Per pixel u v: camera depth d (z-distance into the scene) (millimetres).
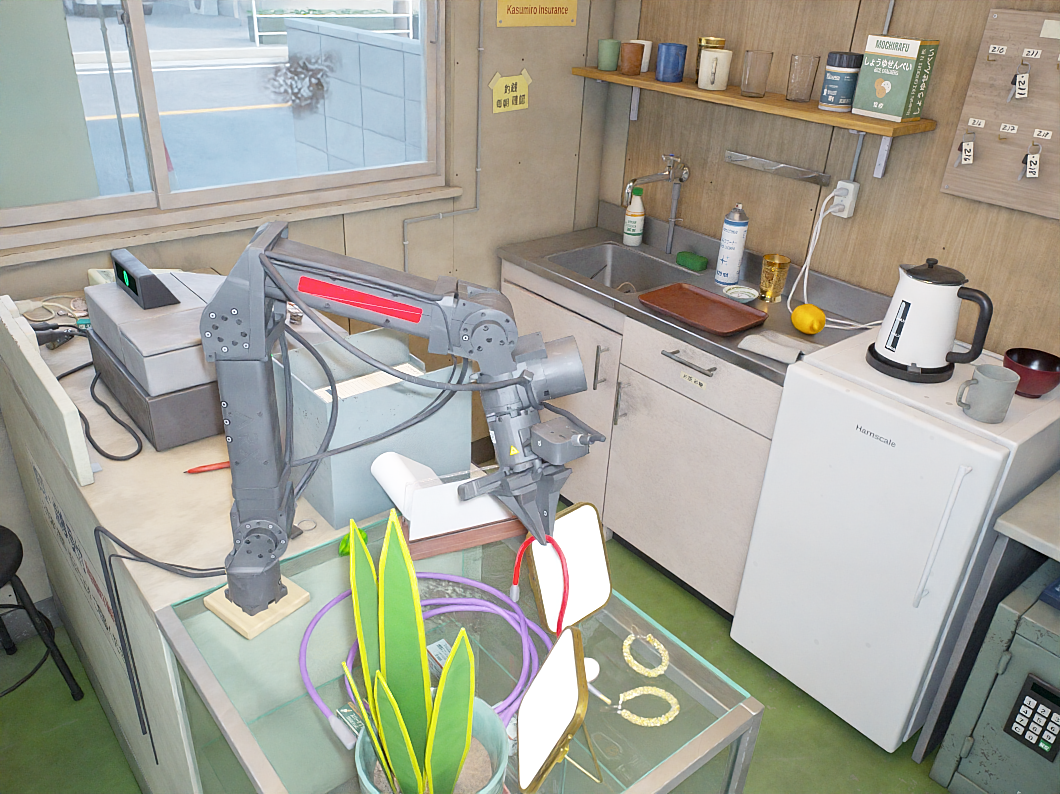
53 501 1549
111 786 1799
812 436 1845
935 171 1968
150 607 1017
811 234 2270
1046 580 1741
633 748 1949
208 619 1064
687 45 2408
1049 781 1694
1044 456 1730
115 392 1428
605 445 2475
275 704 1199
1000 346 1960
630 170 2706
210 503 1203
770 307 2274
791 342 2056
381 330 1285
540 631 997
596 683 2118
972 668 1760
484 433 2951
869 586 1835
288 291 751
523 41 2410
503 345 852
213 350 820
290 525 970
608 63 2457
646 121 2600
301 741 1264
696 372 2118
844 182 2121
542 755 788
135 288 1371
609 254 2731
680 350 2140
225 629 1088
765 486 1988
